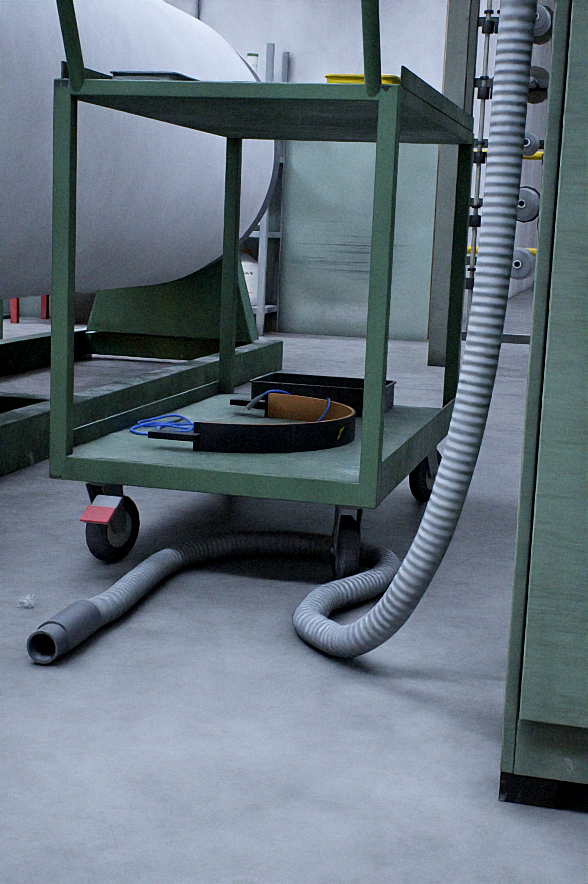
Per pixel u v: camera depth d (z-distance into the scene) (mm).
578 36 1237
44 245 3328
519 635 1353
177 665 1789
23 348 5032
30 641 1766
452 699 1704
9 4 2832
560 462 1299
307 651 1871
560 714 1337
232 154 2980
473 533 2650
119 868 1226
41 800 1361
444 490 1645
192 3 7237
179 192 4007
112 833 1295
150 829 1306
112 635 1906
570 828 1349
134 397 3819
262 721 1601
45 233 3269
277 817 1344
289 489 2098
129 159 3529
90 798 1370
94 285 4166
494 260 1606
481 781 1454
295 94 2003
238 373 4865
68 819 1321
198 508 2773
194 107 2219
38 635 1790
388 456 2139
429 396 4818
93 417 3526
